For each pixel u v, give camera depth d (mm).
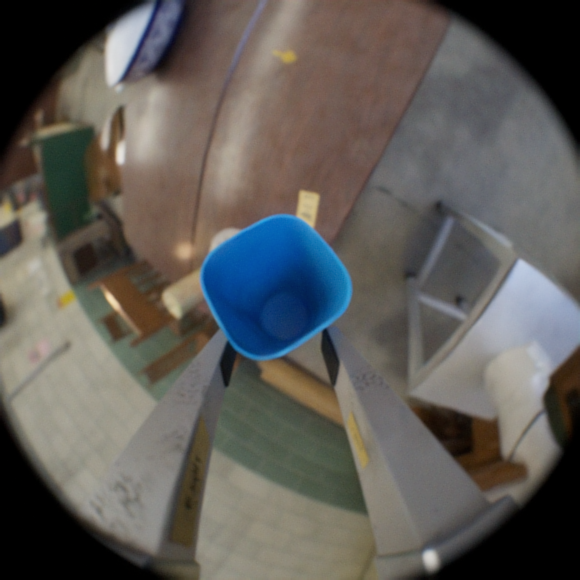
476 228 410
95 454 857
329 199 339
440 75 458
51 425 742
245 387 1969
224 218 454
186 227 524
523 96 269
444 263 919
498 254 292
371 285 1180
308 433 1819
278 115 289
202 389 65
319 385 1773
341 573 638
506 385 253
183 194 470
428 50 130
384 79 193
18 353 853
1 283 992
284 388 1930
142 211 589
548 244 535
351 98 232
